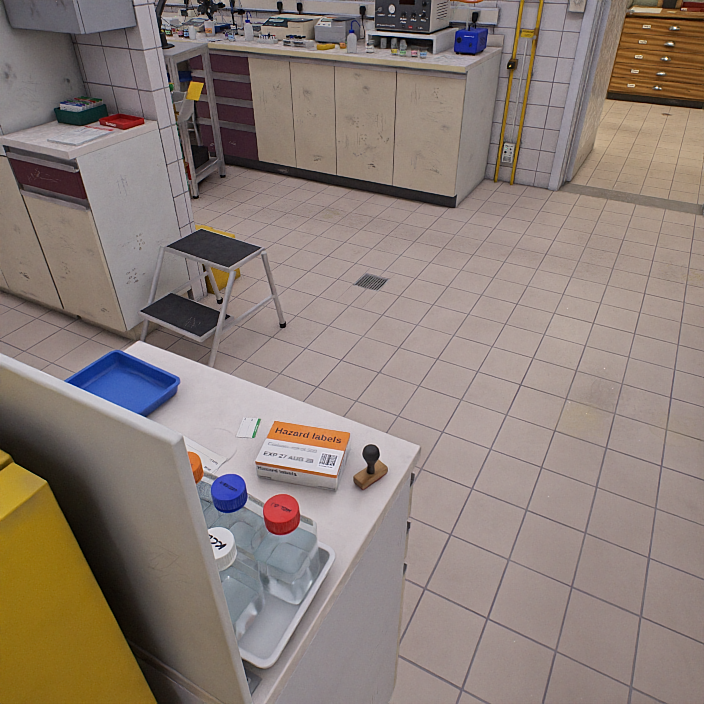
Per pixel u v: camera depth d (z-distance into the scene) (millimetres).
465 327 2722
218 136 4183
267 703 590
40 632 412
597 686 1431
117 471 395
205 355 2551
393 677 1269
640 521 1829
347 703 927
